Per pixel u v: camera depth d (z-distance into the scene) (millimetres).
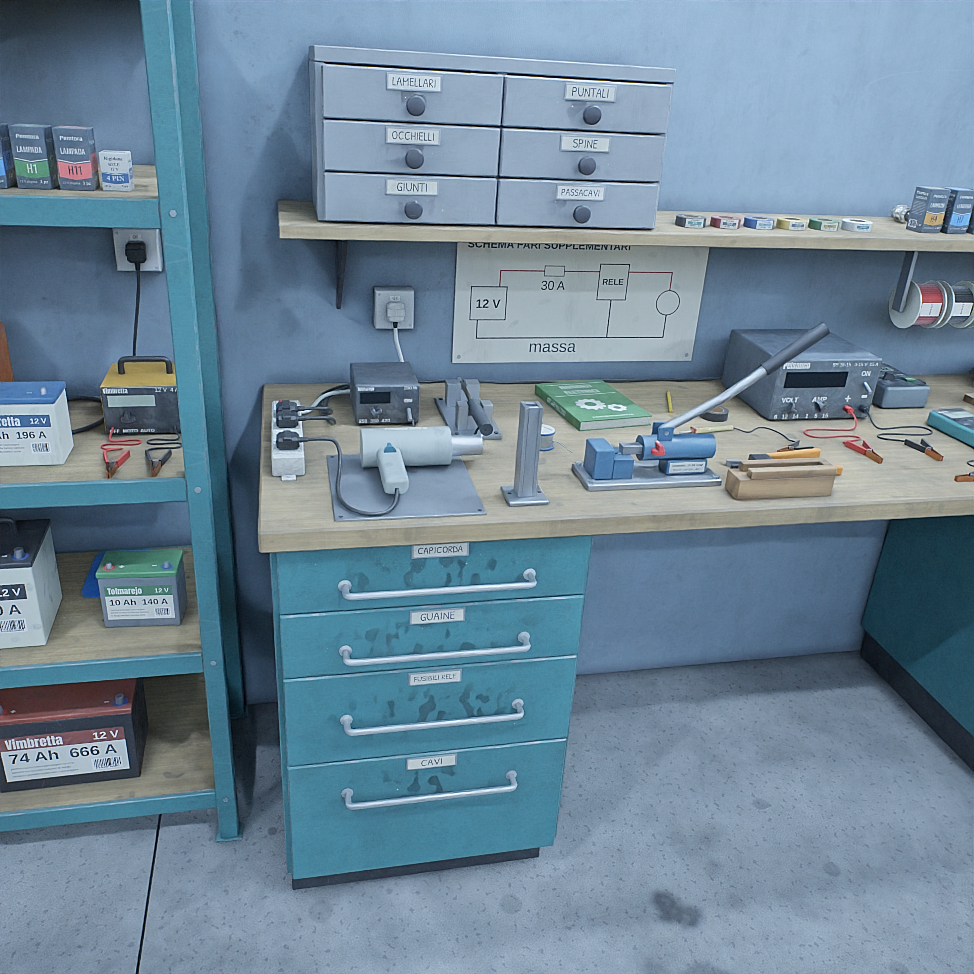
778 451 1797
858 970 1767
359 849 1759
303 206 1782
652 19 1848
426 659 1543
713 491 1624
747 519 1579
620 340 2138
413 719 1647
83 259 1816
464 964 1729
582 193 1690
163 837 1963
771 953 1790
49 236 1785
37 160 1386
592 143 1654
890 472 1752
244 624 2265
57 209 1360
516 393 2044
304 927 1782
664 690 2532
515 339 2081
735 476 1595
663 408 2010
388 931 1785
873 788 2227
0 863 1877
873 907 1905
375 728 1589
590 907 1864
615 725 2385
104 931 1749
